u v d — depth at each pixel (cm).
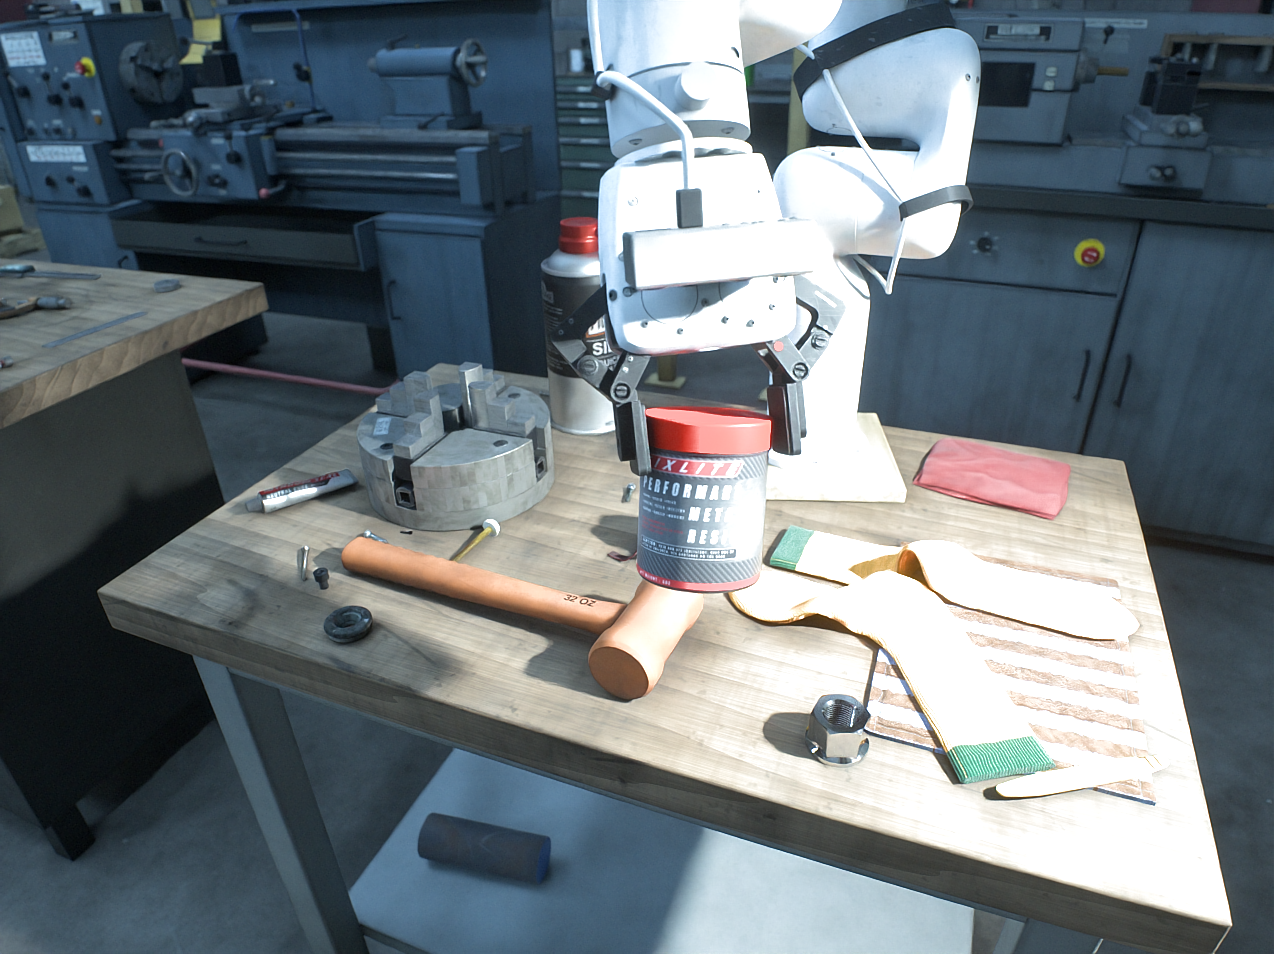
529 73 255.7
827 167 73.7
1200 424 191.0
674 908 109.9
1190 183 177.7
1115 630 64.2
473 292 241.0
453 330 250.2
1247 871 130.6
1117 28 202.6
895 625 65.6
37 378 99.3
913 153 72.7
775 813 53.4
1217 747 153.5
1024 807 51.7
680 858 116.6
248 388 317.3
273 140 245.7
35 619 124.1
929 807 52.0
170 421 141.9
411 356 261.2
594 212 496.4
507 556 77.3
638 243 37.6
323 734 163.1
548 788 127.9
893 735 56.8
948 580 69.3
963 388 208.7
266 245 252.1
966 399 209.8
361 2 254.4
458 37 258.5
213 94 247.8
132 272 139.9
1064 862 48.1
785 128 504.8
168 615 70.8
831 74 72.6
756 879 113.4
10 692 121.9
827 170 73.6
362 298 313.0
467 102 241.4
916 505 83.4
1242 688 166.6
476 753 69.8
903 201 70.6
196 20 289.3
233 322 126.8
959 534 78.7
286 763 89.4
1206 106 191.9
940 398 212.2
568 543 79.0
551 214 267.7
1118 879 46.9
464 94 239.5
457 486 78.7
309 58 281.5
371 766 155.9
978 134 194.5
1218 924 44.4
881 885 111.9
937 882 51.0
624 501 85.4
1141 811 50.9
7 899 131.2
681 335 42.9
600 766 57.9
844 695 56.8
